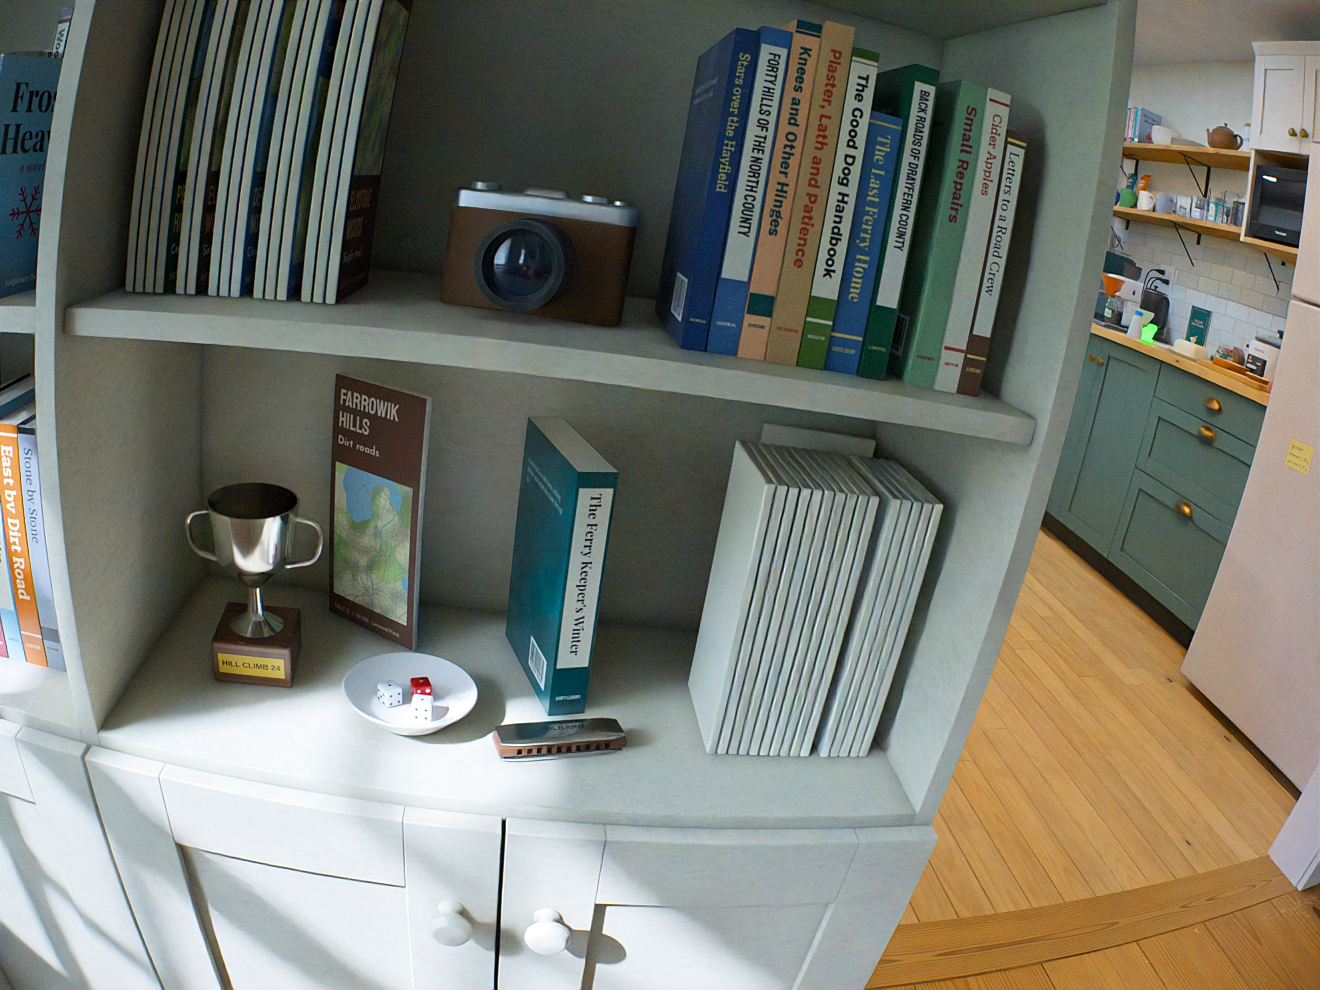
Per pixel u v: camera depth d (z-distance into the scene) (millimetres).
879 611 661
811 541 632
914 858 635
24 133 417
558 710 702
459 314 550
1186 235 3302
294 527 639
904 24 685
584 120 703
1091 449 3172
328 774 571
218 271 508
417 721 644
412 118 681
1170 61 3246
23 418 523
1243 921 1286
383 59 510
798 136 510
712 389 515
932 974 1196
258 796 542
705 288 537
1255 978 1123
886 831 635
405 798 576
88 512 514
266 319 464
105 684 549
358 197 535
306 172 507
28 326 435
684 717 733
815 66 495
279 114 478
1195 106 3144
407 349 483
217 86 463
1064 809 1668
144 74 464
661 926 636
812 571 640
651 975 659
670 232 652
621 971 653
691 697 765
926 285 555
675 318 582
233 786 543
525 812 592
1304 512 1837
